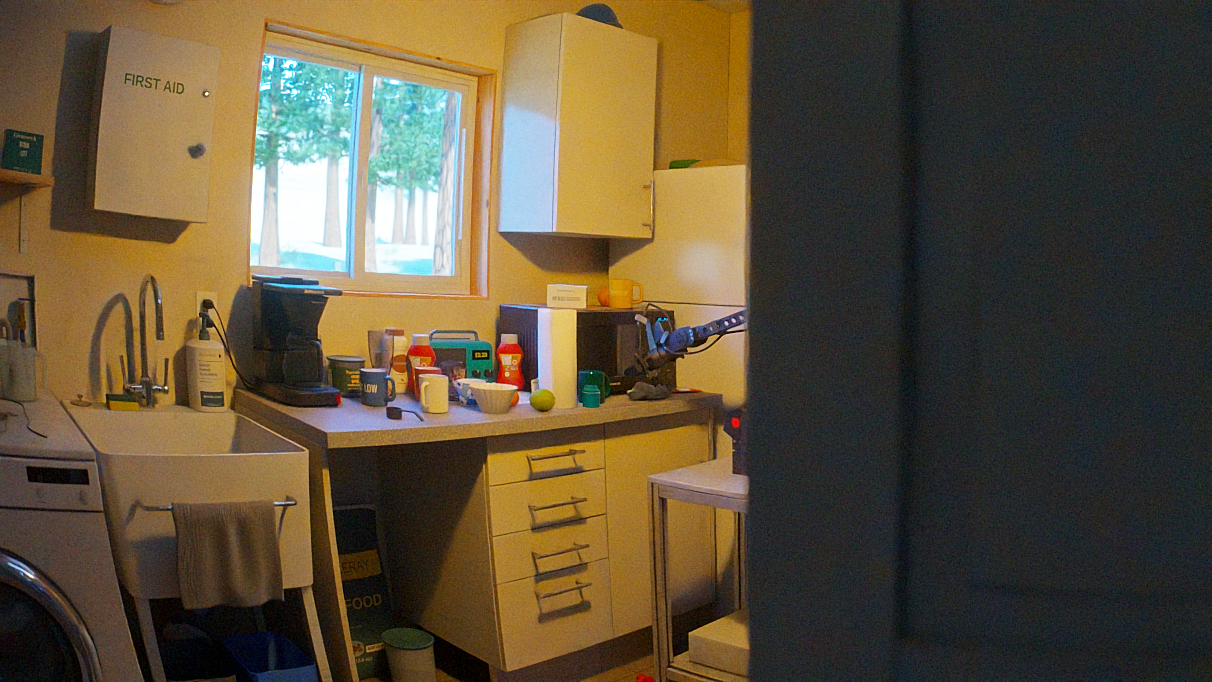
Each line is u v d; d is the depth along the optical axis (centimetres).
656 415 267.7
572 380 250.0
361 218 264.9
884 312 54.2
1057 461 47.9
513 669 209.7
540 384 248.3
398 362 245.2
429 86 292.9
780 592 54.9
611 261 333.4
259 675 145.8
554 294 279.7
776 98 60.0
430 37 281.7
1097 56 50.1
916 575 51.6
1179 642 42.6
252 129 223.8
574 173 291.1
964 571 50.0
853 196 56.3
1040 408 48.9
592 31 302.4
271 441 183.9
